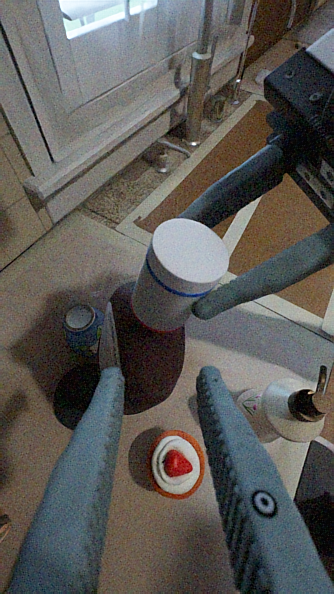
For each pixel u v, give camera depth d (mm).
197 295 119
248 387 402
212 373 90
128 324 168
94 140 523
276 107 119
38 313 456
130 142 640
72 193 555
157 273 114
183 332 181
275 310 473
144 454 352
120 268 513
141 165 690
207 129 798
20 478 334
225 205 134
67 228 563
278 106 117
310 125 103
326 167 109
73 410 367
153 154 718
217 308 121
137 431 366
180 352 182
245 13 809
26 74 363
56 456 348
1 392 387
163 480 285
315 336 449
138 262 522
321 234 104
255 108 888
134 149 667
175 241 116
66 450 61
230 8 636
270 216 635
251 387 402
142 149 698
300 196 677
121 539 307
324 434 1182
